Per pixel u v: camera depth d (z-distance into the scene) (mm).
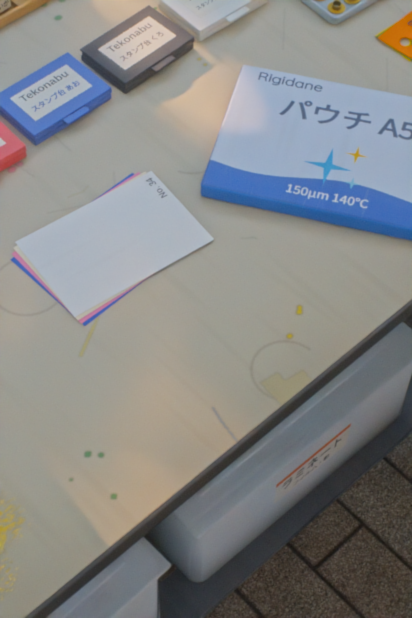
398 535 1658
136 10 1244
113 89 1176
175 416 961
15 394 972
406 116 1133
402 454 1732
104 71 1176
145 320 1016
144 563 1320
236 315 1020
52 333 1007
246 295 1032
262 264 1052
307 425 1424
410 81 1186
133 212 1081
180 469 933
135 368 987
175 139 1138
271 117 1131
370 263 1053
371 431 1573
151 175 1108
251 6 1238
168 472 932
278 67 1197
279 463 1394
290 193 1076
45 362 990
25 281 1039
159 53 1184
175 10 1221
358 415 1485
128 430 953
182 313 1020
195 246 1059
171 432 952
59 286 1032
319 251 1061
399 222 1057
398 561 1636
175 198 1092
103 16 1238
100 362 991
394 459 1727
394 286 1039
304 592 1609
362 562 1635
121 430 953
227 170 1092
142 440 948
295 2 1253
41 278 1038
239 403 969
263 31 1227
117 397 971
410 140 1115
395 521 1670
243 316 1019
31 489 922
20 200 1092
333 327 1013
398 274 1047
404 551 1644
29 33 1222
